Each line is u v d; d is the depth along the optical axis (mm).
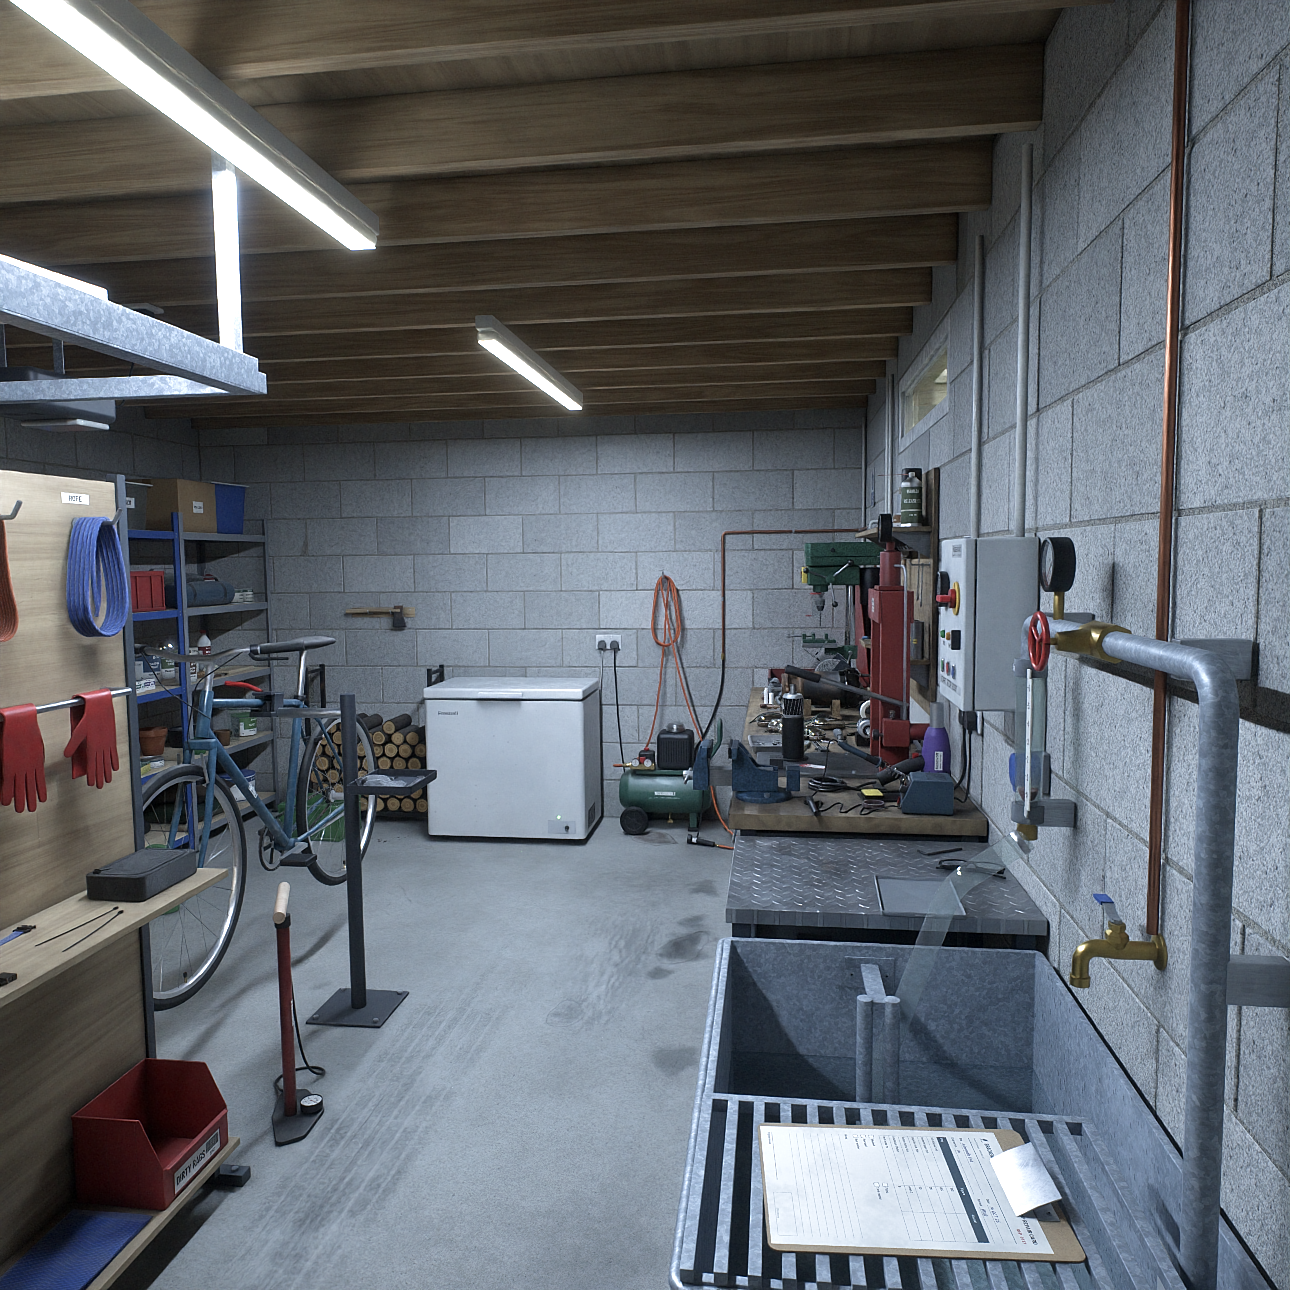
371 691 5943
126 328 1525
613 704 5743
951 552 2018
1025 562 1870
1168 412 1224
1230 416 1093
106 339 1480
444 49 1571
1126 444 1415
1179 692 1237
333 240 2514
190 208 2560
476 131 2003
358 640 5927
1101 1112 1422
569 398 4478
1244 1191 1060
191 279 3037
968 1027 1808
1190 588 1197
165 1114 2371
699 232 2812
